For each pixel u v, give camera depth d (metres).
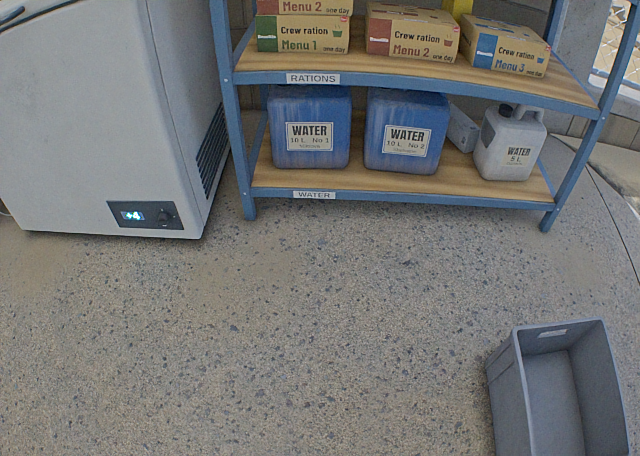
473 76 0.846
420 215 1.251
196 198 1.074
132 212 1.038
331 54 0.890
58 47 0.624
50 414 0.782
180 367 0.918
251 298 1.056
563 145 1.548
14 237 1.183
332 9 0.803
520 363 0.717
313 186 1.132
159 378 0.894
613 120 1.470
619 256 1.133
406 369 0.924
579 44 1.213
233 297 1.057
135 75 0.703
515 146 1.042
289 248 1.166
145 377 0.892
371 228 1.215
